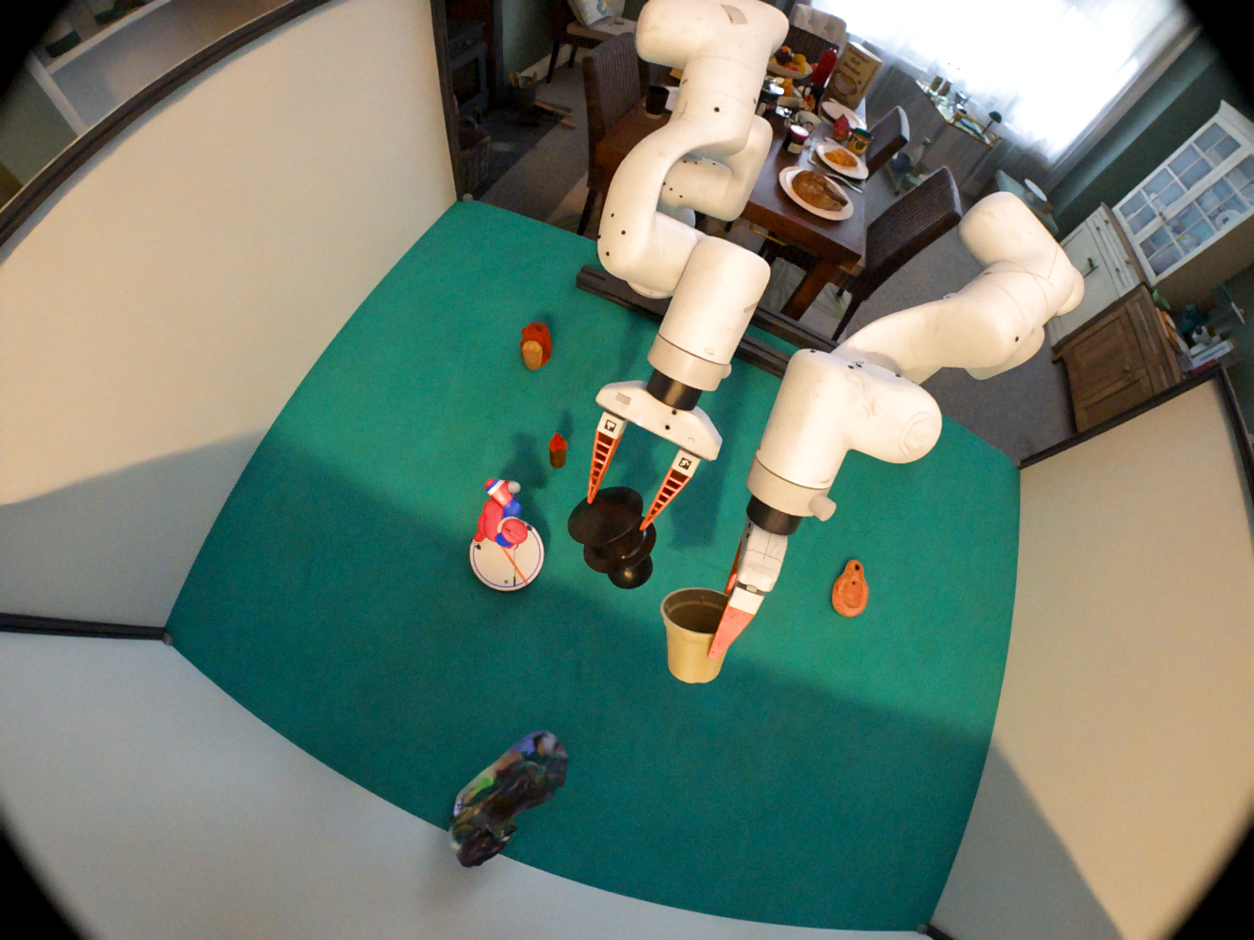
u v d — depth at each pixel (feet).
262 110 1.359
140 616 1.694
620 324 3.098
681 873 1.947
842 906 1.921
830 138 4.879
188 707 1.495
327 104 1.677
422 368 2.761
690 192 2.211
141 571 1.666
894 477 3.028
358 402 2.615
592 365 2.948
